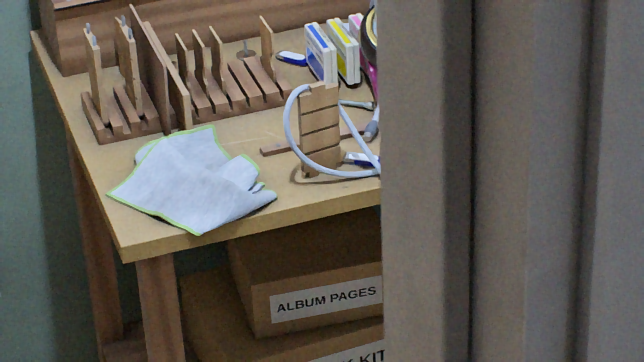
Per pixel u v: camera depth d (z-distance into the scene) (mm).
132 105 2352
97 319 2845
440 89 482
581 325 491
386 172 586
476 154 496
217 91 2373
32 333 2946
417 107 504
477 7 469
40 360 2982
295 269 2630
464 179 501
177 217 2148
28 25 2635
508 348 505
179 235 2134
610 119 446
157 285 2213
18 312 2913
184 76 2357
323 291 2643
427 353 548
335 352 2676
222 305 2741
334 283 2640
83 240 2773
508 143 469
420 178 516
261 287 2609
